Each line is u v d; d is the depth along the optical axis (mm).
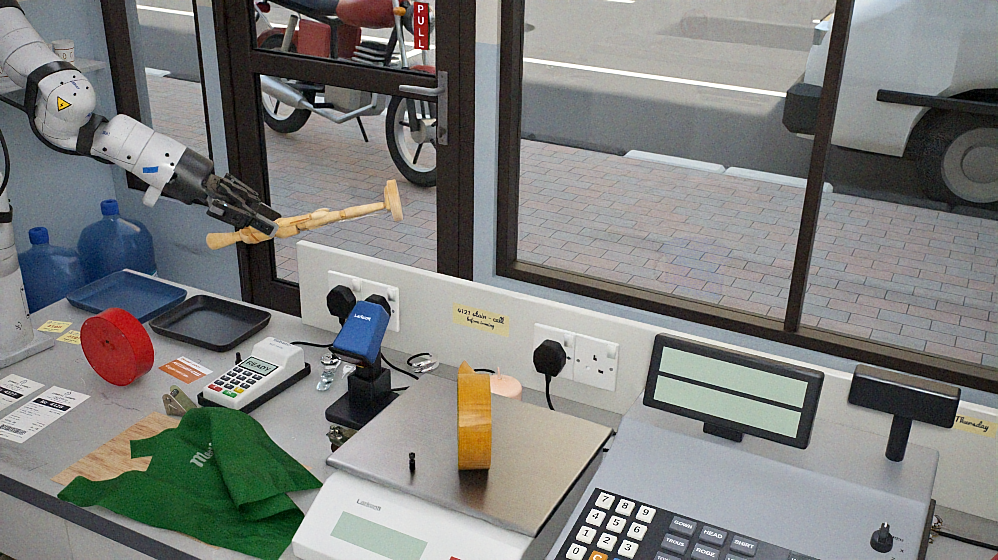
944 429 1408
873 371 1207
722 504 1195
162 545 1352
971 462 1408
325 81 3240
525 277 3191
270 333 1888
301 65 3261
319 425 1613
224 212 1452
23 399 1666
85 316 1936
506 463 1358
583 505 1207
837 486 1191
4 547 1569
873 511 1167
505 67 2941
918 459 1233
